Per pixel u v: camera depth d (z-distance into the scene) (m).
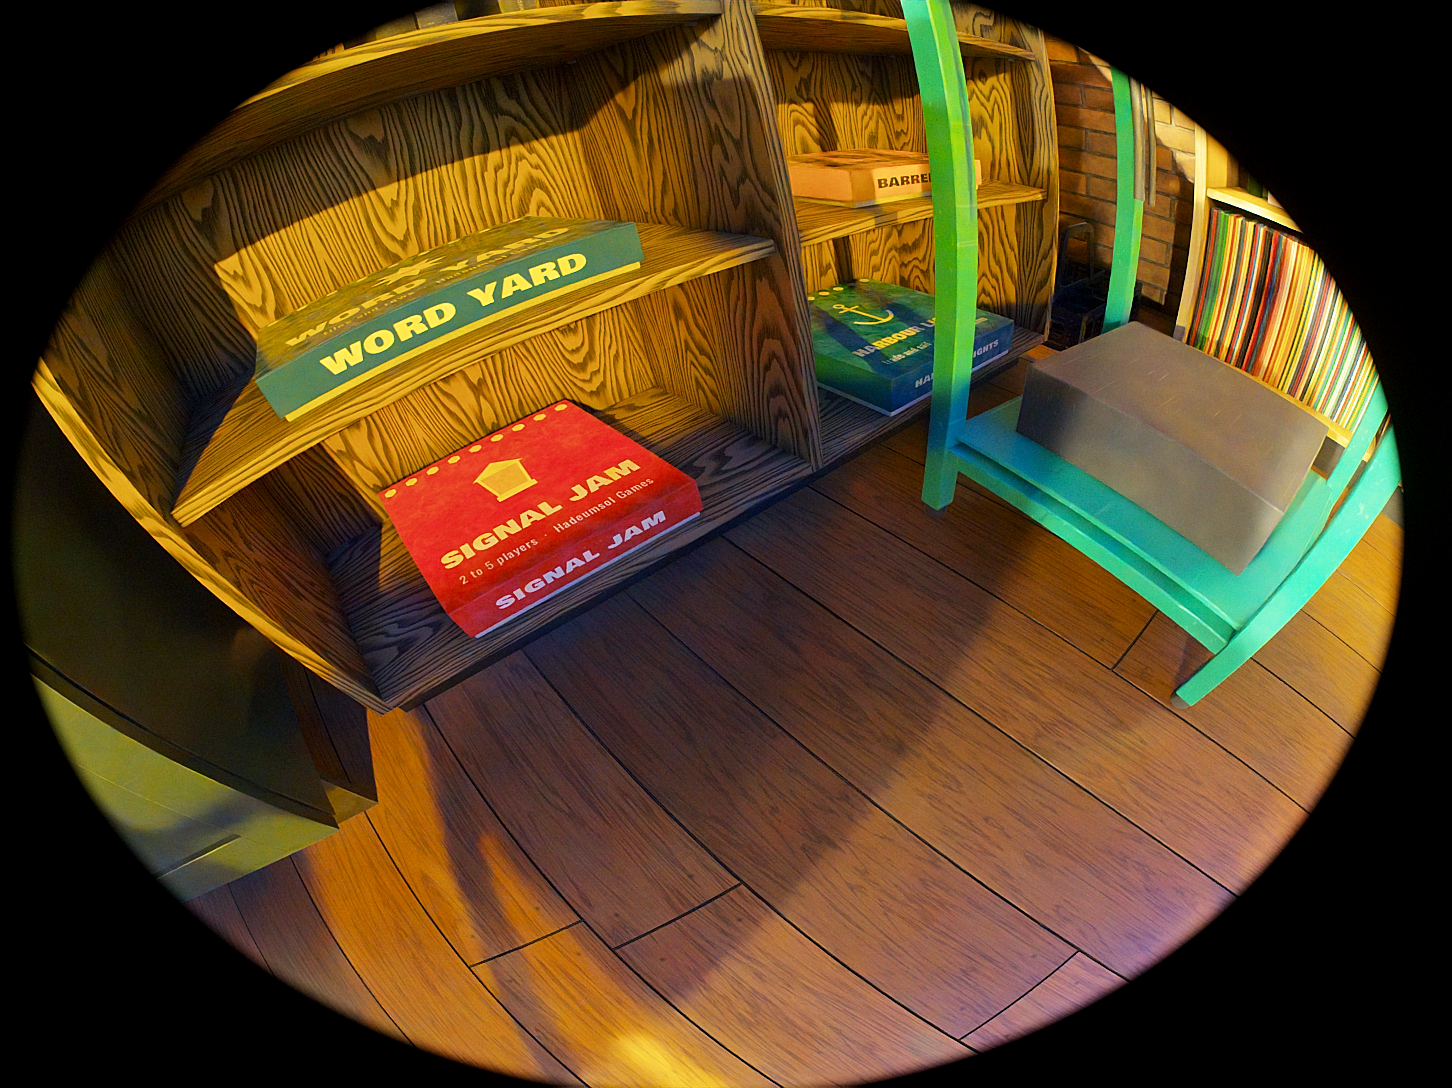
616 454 0.648
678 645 0.634
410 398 0.648
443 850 0.473
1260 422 0.411
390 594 0.619
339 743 0.579
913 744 0.506
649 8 0.245
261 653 0.528
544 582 0.560
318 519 0.659
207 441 0.371
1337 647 0.427
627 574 0.608
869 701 0.549
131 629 0.302
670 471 0.612
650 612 0.672
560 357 0.738
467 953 0.380
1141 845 0.363
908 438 0.835
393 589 0.624
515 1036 0.302
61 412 0.195
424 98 0.401
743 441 0.724
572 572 0.574
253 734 0.390
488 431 0.744
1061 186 1.049
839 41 0.454
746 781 0.506
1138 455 0.456
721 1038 0.300
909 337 0.744
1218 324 0.679
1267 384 0.656
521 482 0.638
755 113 0.355
